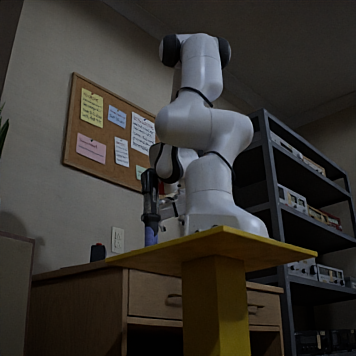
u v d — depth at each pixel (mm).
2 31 1708
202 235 768
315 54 2886
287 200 2264
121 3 2445
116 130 2077
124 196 1982
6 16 1749
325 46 2810
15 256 1070
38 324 1315
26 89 1765
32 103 1765
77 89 1973
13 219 1518
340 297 2776
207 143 1073
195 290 890
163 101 2472
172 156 1386
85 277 1237
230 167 1021
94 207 1826
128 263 954
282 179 2713
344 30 2667
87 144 1901
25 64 1805
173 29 2675
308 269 2168
